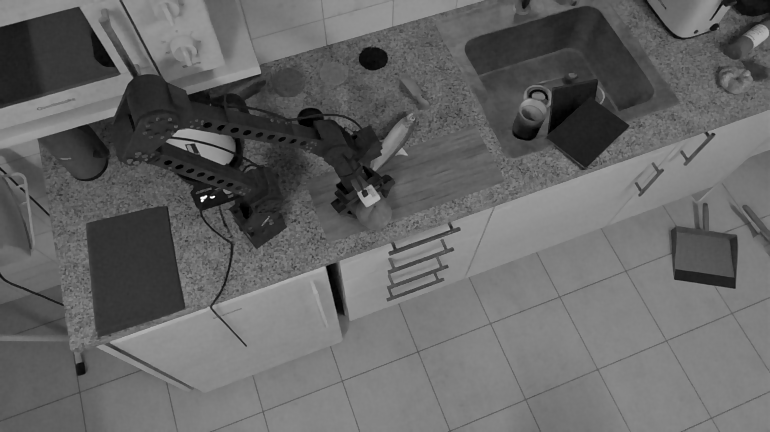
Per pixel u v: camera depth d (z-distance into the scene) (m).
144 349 1.455
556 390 2.132
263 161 1.485
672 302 2.279
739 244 2.388
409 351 2.183
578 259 2.349
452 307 2.258
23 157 1.592
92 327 1.299
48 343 2.175
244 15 1.447
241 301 1.413
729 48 1.633
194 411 2.081
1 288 2.135
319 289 1.547
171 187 1.450
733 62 1.645
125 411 2.078
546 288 2.296
